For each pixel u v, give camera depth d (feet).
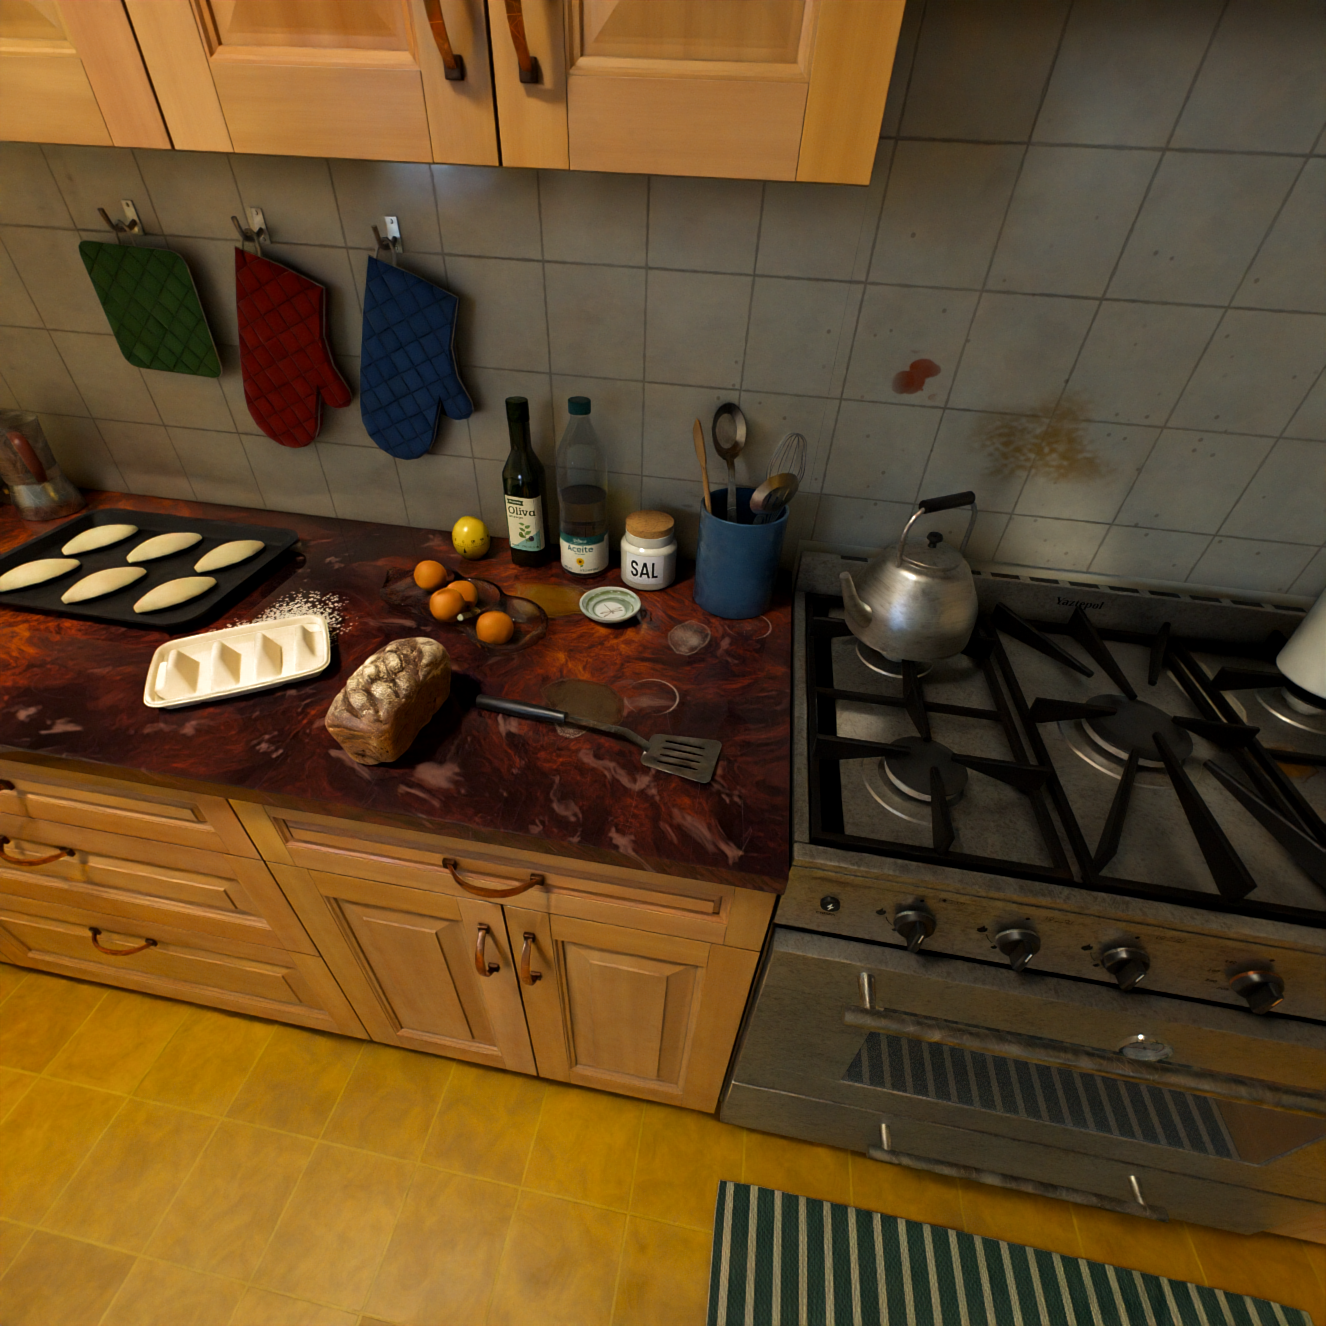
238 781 2.393
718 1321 3.397
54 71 1.911
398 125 1.849
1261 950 2.098
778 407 3.192
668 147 1.775
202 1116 4.032
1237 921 2.094
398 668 2.420
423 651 2.511
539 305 3.089
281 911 3.134
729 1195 3.809
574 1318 3.397
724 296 2.932
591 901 2.579
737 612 3.302
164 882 3.165
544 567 3.685
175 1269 3.487
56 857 3.078
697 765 2.508
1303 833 2.238
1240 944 2.097
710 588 3.277
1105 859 2.184
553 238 2.905
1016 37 2.277
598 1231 3.673
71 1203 3.684
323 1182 3.800
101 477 4.184
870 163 1.722
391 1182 3.811
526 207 2.849
